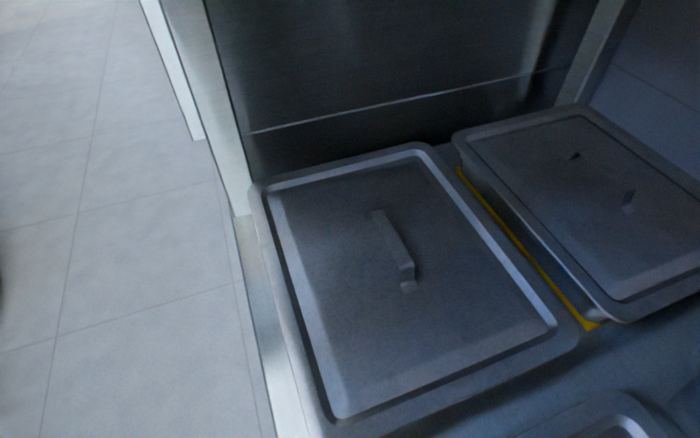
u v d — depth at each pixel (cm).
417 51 53.7
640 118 61.1
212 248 74.3
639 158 51.2
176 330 62.6
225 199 83.4
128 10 162.9
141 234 76.8
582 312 40.9
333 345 33.6
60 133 100.9
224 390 56.1
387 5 47.4
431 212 44.5
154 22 39.9
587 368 38.5
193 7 33.3
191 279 69.4
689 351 39.6
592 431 29.1
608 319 39.1
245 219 52.8
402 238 41.9
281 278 38.5
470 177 55.2
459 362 32.9
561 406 36.1
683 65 53.2
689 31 51.5
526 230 45.6
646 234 42.0
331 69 50.9
